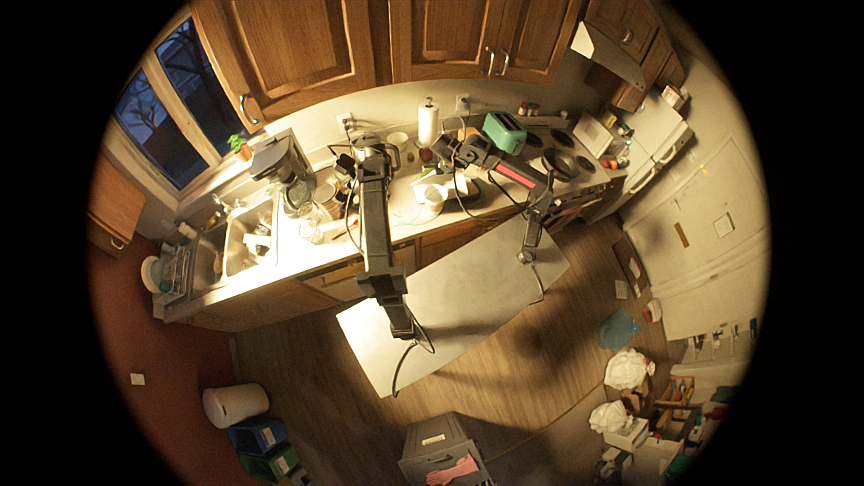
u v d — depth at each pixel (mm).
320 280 928
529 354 1399
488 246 862
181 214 636
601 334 1433
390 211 839
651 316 1400
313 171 886
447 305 754
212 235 805
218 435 478
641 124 814
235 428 672
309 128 771
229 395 720
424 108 809
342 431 1077
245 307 848
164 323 517
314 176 878
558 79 863
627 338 1384
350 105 762
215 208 786
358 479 858
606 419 864
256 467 547
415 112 932
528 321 1519
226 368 998
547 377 1304
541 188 470
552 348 1412
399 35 346
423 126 892
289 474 667
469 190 855
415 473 609
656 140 743
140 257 399
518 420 1152
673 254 1220
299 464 834
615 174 1091
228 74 214
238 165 713
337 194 506
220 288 644
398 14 285
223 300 633
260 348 1292
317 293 1065
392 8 264
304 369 1277
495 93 931
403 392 1271
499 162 470
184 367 550
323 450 961
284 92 367
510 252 853
